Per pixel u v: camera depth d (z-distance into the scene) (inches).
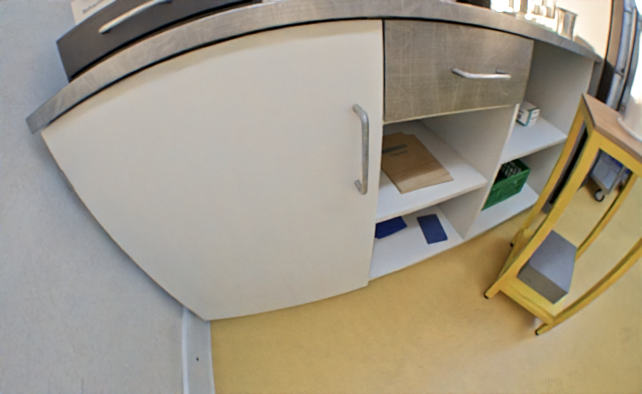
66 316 9.24
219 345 30.07
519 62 15.21
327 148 16.56
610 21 10.95
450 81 15.35
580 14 16.27
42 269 8.52
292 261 23.89
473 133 27.88
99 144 11.53
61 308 9.07
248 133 14.44
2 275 4.53
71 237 12.76
